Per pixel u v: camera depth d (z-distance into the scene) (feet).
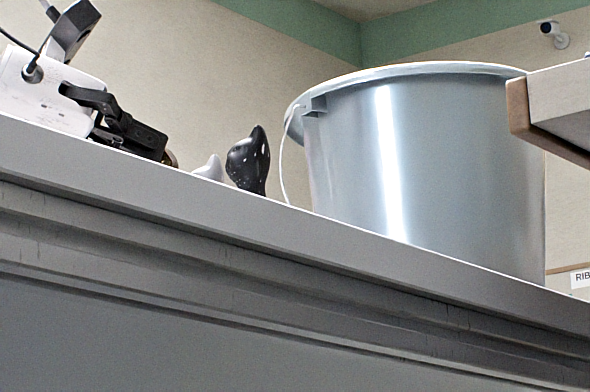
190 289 2.818
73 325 3.647
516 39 21.900
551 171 21.184
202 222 2.830
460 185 4.894
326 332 3.153
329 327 3.162
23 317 3.535
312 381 4.611
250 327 3.085
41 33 17.807
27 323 3.603
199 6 20.377
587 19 21.282
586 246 20.661
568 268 20.707
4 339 3.782
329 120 5.091
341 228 3.207
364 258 3.258
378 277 3.296
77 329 3.695
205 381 4.525
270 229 3.000
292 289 3.124
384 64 23.174
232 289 2.921
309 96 5.080
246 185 3.782
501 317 3.786
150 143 4.843
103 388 4.577
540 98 3.467
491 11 22.230
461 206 4.882
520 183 4.999
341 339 3.216
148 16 19.469
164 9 19.761
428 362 3.547
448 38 22.582
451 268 3.555
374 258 3.290
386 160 4.937
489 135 4.955
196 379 4.483
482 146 4.938
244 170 3.777
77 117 4.723
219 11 20.718
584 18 21.313
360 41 23.499
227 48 20.706
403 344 3.385
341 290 3.224
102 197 2.620
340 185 5.035
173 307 2.832
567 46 21.379
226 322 3.025
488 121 4.962
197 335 3.830
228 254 2.931
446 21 22.657
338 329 3.188
